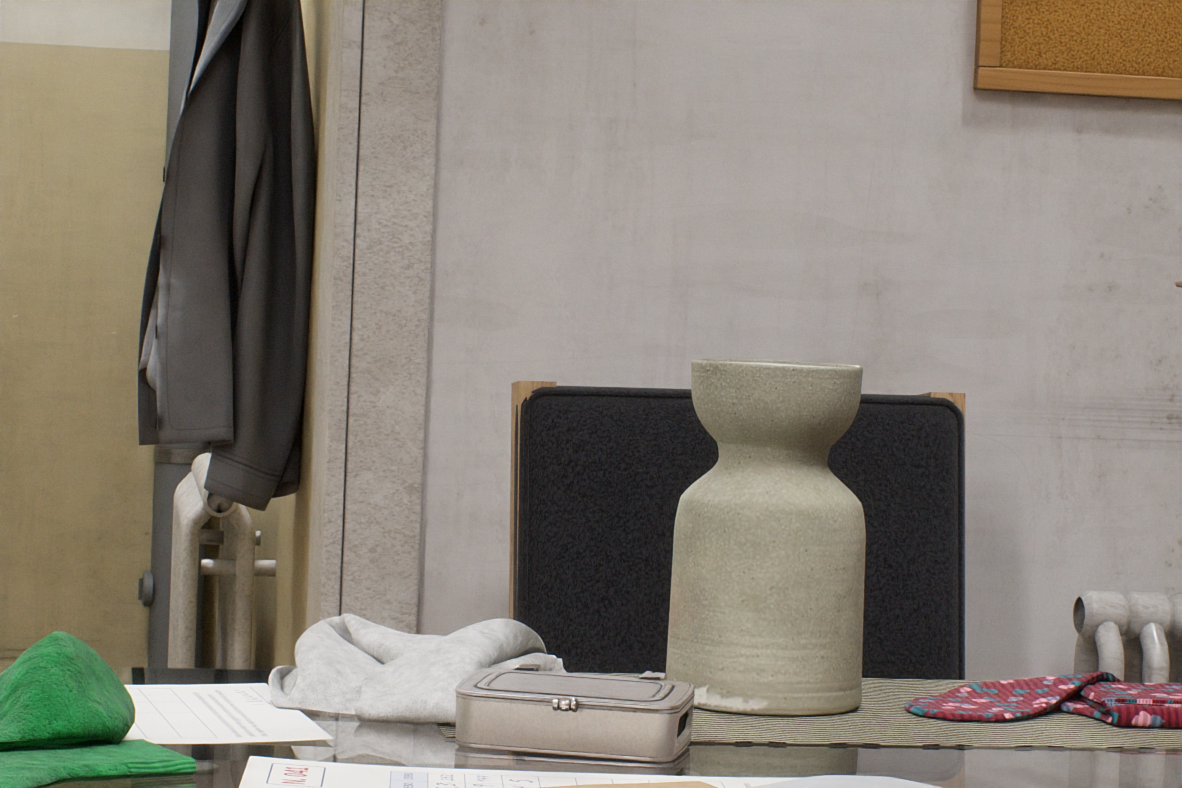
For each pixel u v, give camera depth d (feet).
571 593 8.380
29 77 18.970
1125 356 9.471
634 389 8.513
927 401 8.710
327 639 5.494
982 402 9.400
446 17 9.060
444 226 9.090
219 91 10.956
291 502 11.721
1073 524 9.470
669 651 5.623
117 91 19.066
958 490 8.717
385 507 9.049
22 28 18.947
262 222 10.936
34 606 19.138
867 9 9.276
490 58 9.088
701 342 9.240
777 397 5.474
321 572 9.032
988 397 9.402
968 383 9.389
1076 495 9.467
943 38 9.321
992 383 9.402
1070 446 9.455
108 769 4.513
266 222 10.948
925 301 9.353
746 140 9.233
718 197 9.227
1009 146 9.374
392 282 9.020
